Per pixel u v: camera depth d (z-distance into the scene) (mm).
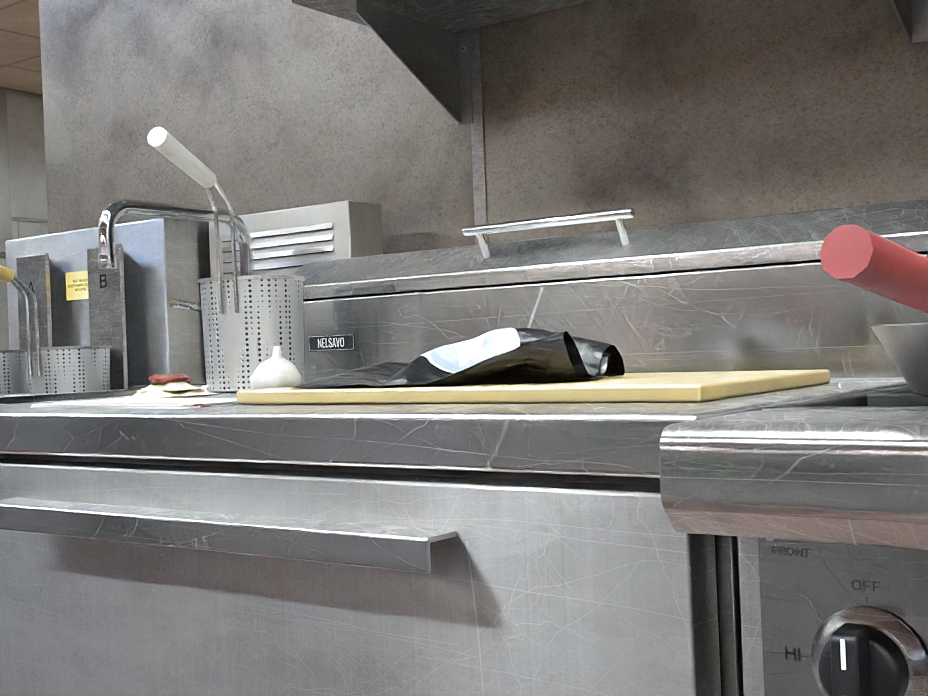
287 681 928
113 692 1057
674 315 1311
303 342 1538
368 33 2012
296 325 1505
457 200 1908
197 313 2033
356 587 883
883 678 642
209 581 979
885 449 576
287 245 1926
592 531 761
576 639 770
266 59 2158
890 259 566
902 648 649
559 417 765
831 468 591
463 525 822
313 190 2096
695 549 728
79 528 1026
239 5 2197
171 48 2312
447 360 1050
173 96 2312
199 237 2042
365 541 831
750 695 715
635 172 1716
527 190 1828
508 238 1851
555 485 794
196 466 1037
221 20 2226
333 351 1616
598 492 758
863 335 1188
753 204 1611
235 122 2210
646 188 1706
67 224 2522
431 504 839
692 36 1659
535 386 913
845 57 1533
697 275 1294
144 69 2361
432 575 839
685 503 639
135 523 981
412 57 1797
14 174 7095
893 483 573
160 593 1016
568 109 1781
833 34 1542
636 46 1711
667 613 730
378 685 872
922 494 565
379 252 1904
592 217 1387
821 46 1551
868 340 1186
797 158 1573
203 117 2262
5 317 7012
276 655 934
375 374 1088
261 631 944
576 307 1386
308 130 2100
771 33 1591
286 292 1488
